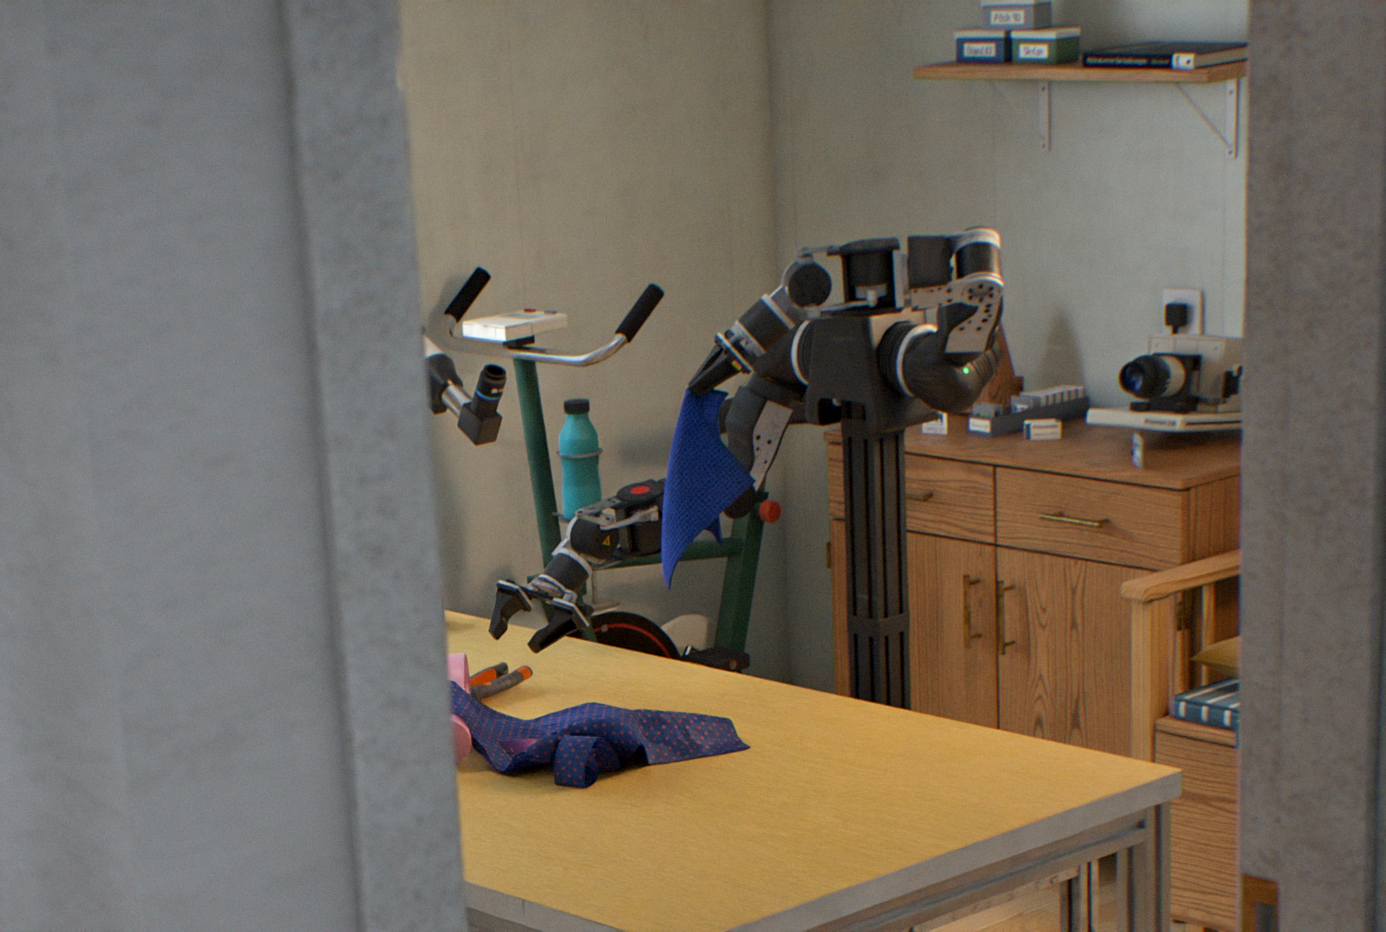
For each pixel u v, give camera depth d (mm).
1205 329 5802
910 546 5902
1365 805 2423
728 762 4155
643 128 6325
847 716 4315
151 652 1739
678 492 4286
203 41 1678
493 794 4100
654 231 6398
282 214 1729
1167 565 5443
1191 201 5755
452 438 6205
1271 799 2505
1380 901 2449
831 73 6356
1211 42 5613
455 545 6265
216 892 1799
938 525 5833
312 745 1817
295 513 1776
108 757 1757
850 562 4604
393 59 1735
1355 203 2296
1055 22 5893
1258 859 2530
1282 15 2319
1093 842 3936
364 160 1738
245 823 1801
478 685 4522
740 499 4648
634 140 6318
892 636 4616
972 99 6091
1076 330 6034
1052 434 5763
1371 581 2368
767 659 6838
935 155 6198
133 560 1719
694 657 6092
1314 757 2447
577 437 5831
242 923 1814
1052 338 6084
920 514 5862
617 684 4558
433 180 6048
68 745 1788
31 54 1636
